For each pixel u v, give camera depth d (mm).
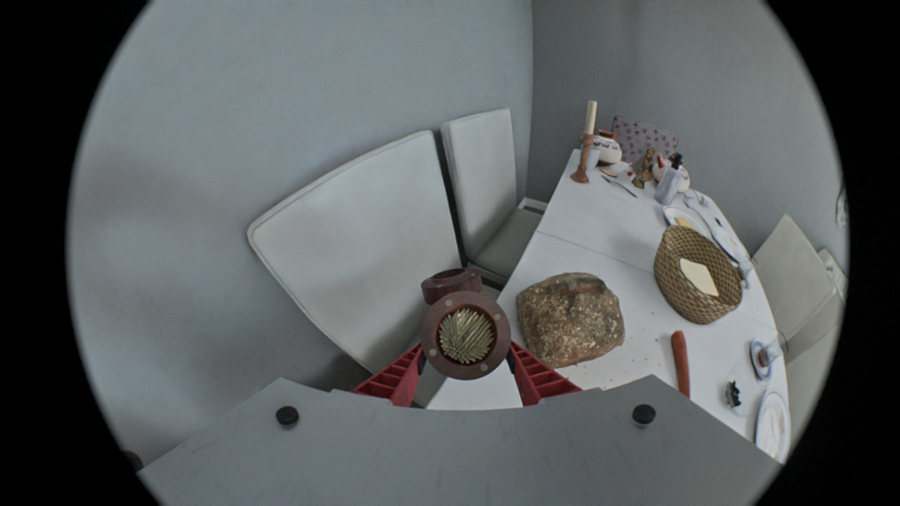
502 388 256
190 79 94
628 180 716
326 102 340
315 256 327
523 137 1439
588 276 282
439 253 647
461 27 539
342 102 370
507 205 1018
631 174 729
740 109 439
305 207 296
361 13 281
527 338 275
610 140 746
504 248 896
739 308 224
